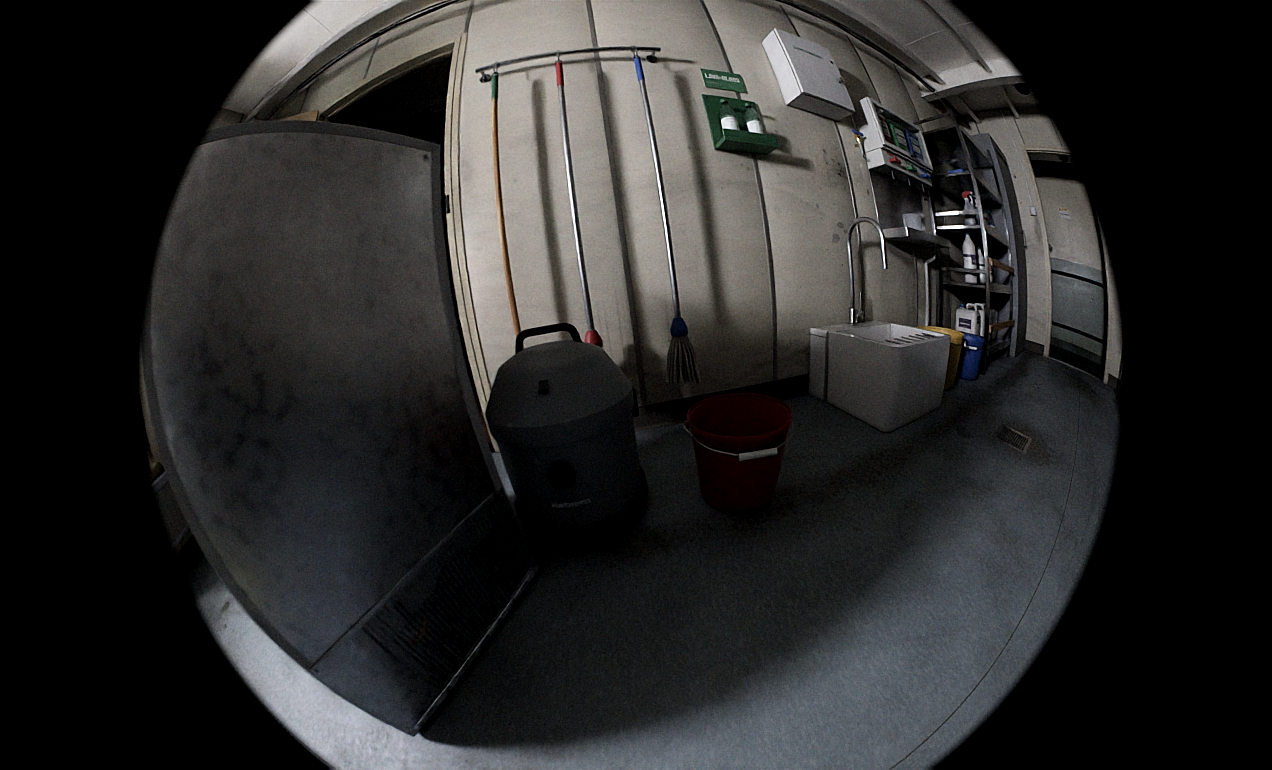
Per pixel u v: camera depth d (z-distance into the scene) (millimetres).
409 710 161
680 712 253
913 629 233
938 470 568
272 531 120
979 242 1099
